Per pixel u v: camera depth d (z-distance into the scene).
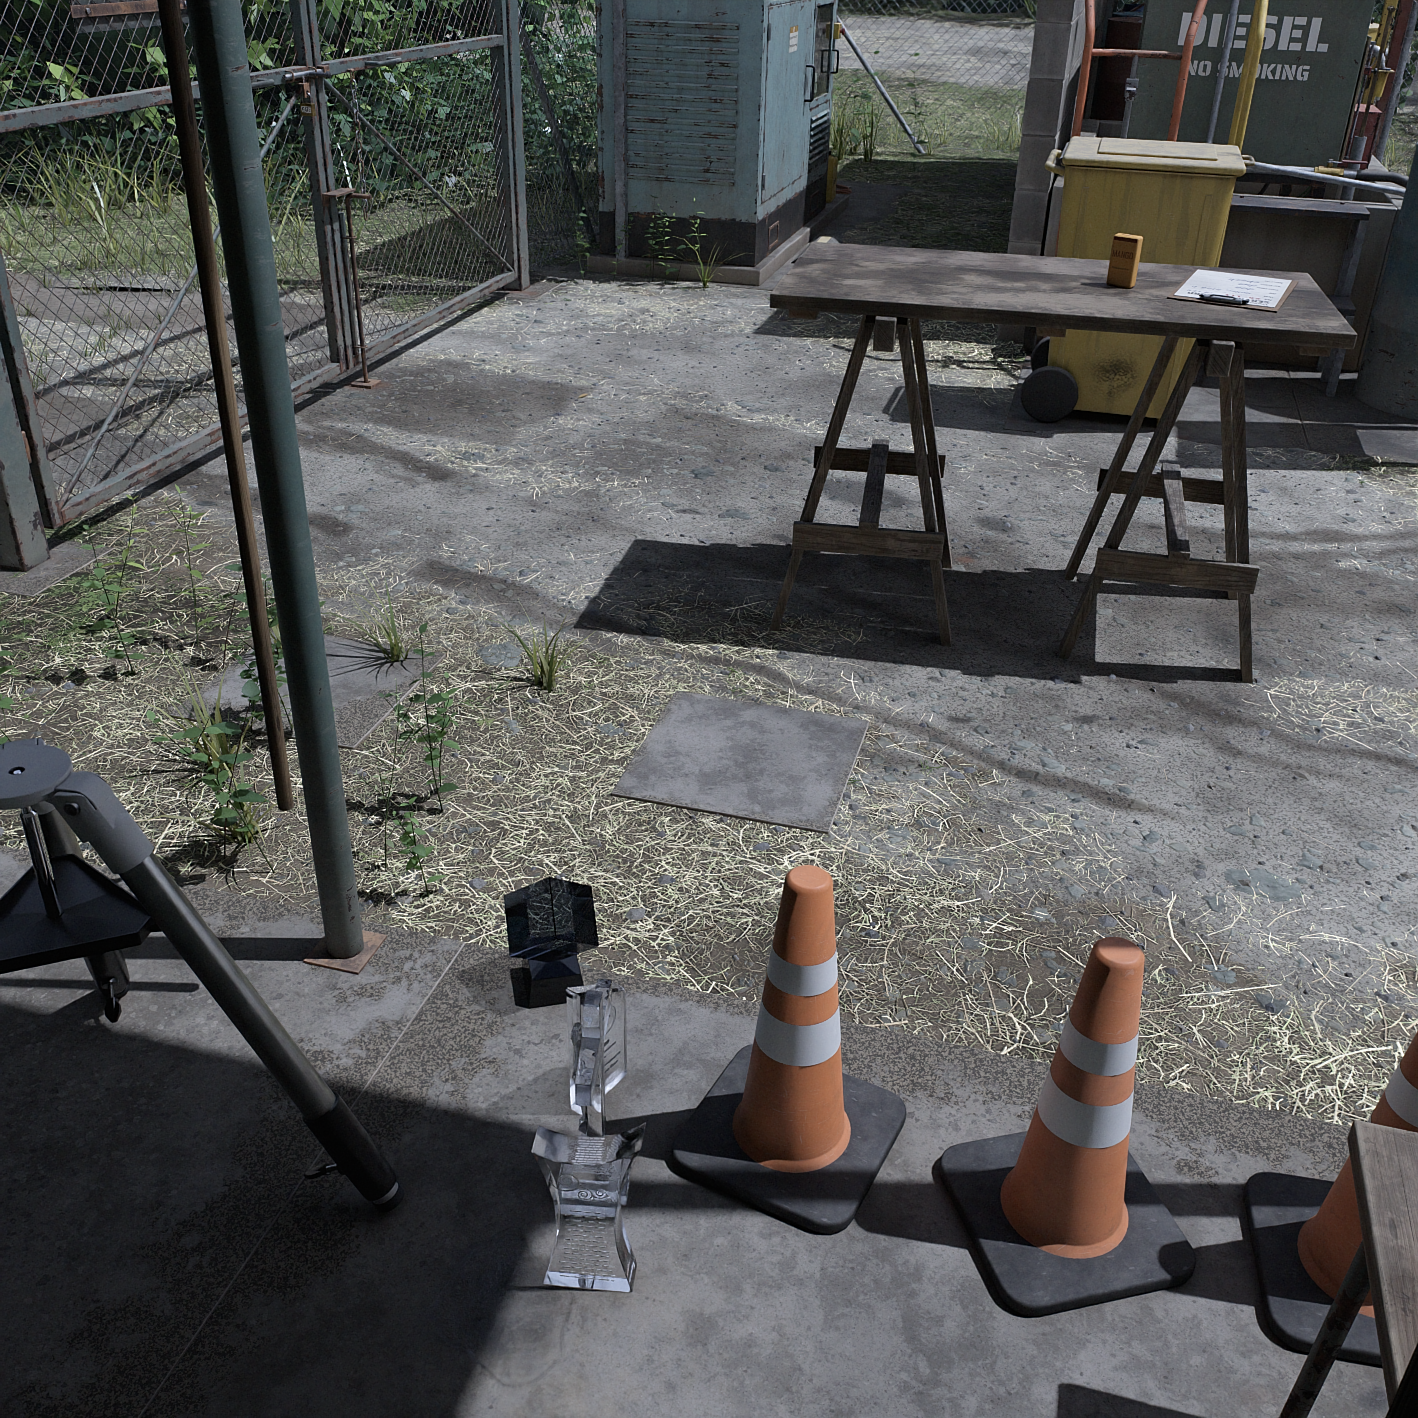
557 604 3.475
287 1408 1.591
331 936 2.246
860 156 10.251
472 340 5.601
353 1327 1.684
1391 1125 1.627
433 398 4.922
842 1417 1.597
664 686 3.117
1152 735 2.977
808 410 4.900
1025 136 5.405
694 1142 1.922
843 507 4.095
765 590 3.576
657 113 6.324
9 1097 1.994
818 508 4.084
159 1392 1.605
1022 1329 1.702
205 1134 1.943
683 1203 1.857
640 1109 2.002
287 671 2.012
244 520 1.806
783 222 6.964
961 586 3.625
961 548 3.846
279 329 1.777
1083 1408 1.613
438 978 2.238
